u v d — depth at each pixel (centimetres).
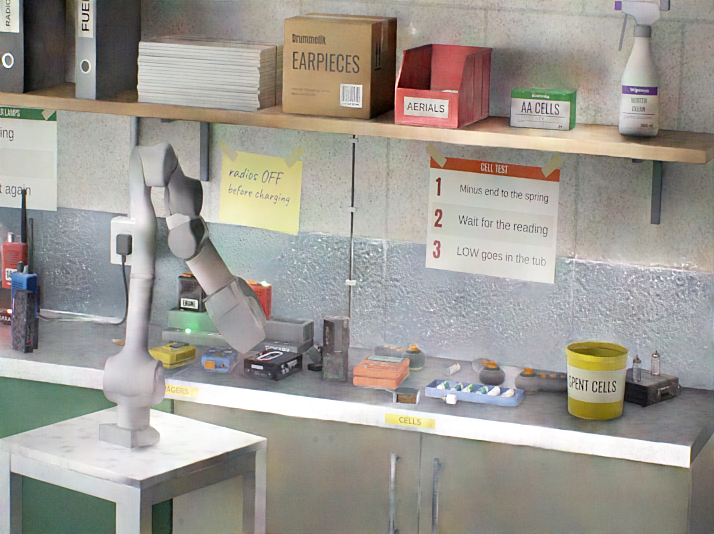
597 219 458.5
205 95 461.2
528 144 433.6
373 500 437.8
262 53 457.3
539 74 459.0
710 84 446.3
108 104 465.6
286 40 452.4
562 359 465.1
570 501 423.0
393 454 430.2
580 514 422.6
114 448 412.4
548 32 457.1
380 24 452.5
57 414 461.1
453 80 463.8
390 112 462.9
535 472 424.8
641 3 434.8
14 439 416.1
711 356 453.5
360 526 439.5
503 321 468.7
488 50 457.1
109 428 415.5
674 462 411.7
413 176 471.8
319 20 450.3
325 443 439.9
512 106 445.3
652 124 436.9
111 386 415.8
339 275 480.9
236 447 415.9
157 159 416.8
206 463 408.3
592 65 454.7
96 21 465.1
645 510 417.8
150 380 413.4
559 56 456.9
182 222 440.5
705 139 437.1
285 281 485.7
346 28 448.1
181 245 442.2
